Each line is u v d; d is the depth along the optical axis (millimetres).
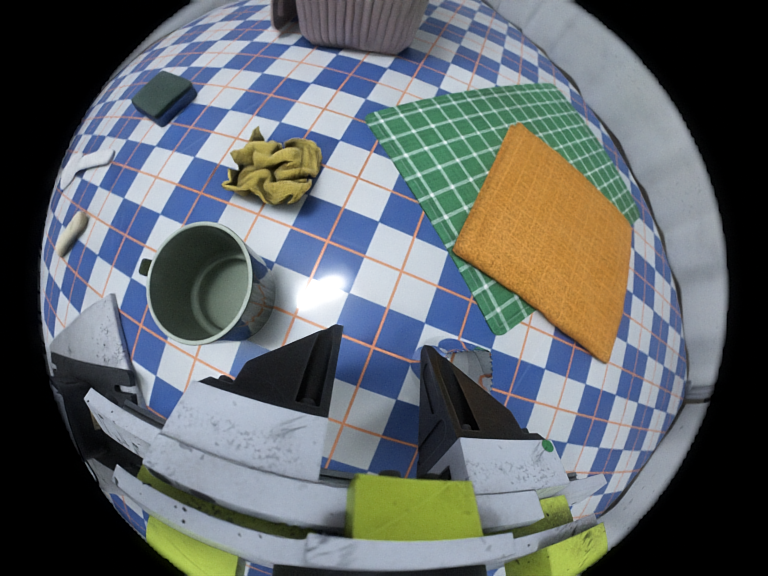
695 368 301
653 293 318
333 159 268
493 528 52
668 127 229
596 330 266
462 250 252
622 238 297
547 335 272
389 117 284
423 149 283
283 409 70
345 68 294
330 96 282
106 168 226
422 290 259
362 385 237
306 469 56
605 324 271
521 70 351
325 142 270
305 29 258
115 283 212
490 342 261
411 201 273
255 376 80
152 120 239
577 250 280
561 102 348
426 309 257
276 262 244
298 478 54
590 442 261
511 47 364
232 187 220
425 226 270
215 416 60
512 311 267
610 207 302
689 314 314
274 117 267
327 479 69
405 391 242
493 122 308
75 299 197
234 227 242
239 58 277
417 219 270
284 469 55
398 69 305
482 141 298
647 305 311
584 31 256
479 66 333
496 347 261
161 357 212
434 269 264
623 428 273
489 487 63
